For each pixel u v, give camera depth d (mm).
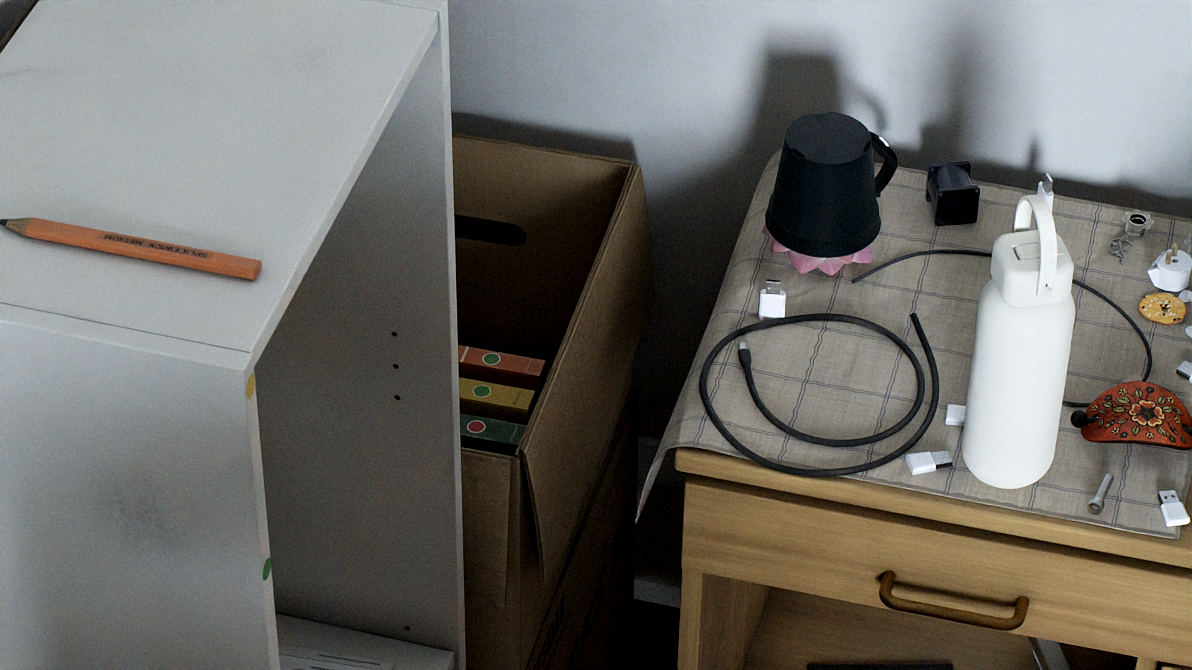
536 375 2630
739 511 2343
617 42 2683
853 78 2616
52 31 2064
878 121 2634
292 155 1940
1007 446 2243
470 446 2599
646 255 2726
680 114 2708
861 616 2828
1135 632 2276
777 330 2442
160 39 2049
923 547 2299
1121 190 2585
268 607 1914
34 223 1887
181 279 1849
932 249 2511
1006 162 2612
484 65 2752
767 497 2327
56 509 1918
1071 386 2366
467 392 2627
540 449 2445
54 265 1867
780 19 2605
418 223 2183
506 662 2564
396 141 2143
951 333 2426
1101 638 2292
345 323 2270
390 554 2412
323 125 1963
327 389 2321
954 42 2554
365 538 2410
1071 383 2369
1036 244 2172
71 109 1993
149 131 1969
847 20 2580
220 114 1979
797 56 2623
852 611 2834
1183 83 2493
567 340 2518
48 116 1988
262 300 1829
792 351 2421
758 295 2474
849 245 2465
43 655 2018
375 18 2054
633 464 2905
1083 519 2248
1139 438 2276
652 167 2756
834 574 2349
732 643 2679
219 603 1920
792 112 2662
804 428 2350
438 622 2443
